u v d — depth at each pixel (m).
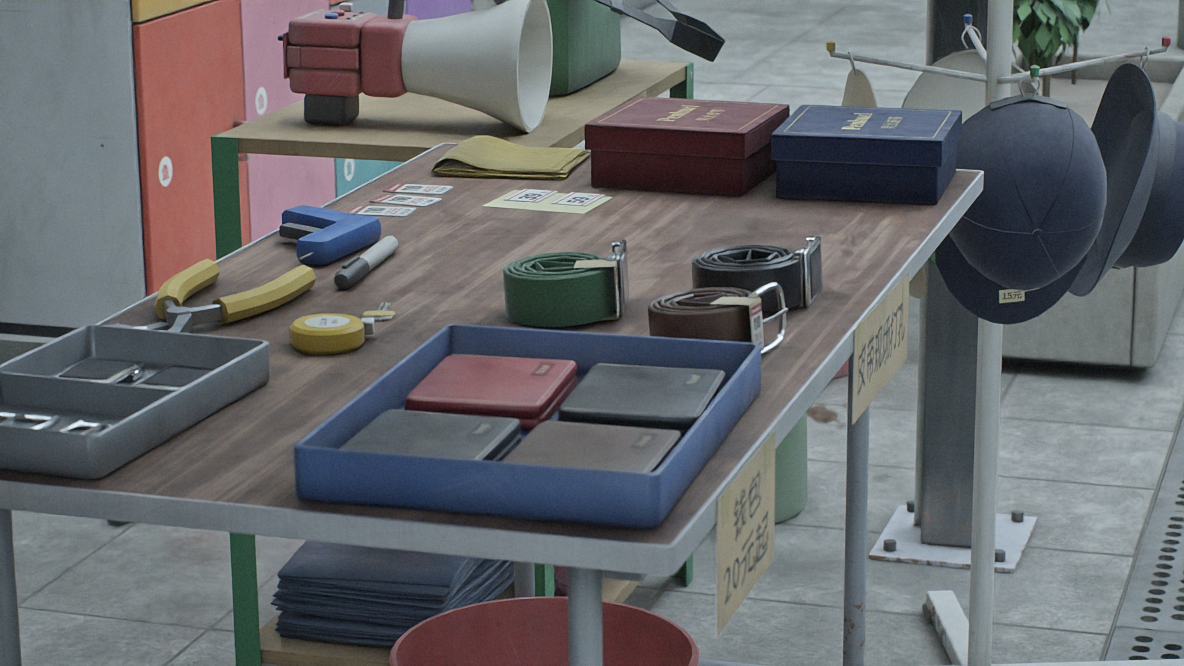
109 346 1.878
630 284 2.105
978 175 2.508
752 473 1.670
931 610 3.322
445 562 3.042
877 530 3.678
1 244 4.325
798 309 2.022
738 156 2.413
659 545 1.502
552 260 2.020
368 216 2.247
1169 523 3.694
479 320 1.999
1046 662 3.201
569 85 3.068
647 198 2.423
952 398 3.528
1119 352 4.361
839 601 3.410
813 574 3.508
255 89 4.594
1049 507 3.765
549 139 2.814
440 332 1.833
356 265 2.112
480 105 2.839
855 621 2.602
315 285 2.111
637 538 1.516
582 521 1.538
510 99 2.800
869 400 2.035
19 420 1.738
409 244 2.249
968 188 2.450
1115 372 4.445
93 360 1.840
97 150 4.226
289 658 2.992
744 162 2.425
